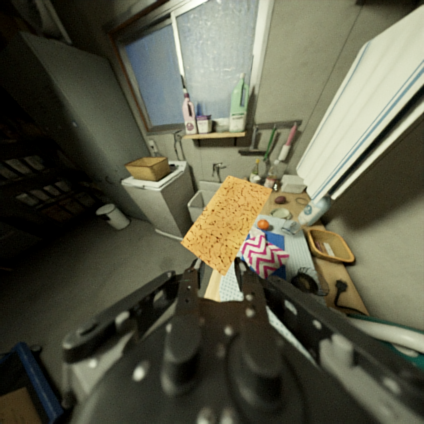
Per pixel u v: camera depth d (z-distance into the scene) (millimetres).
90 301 1109
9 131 1416
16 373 707
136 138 1191
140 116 1097
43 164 1744
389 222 344
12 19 700
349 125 280
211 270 1235
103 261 1433
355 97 281
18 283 1309
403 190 329
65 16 790
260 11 540
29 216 1884
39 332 965
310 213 545
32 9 654
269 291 75
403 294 285
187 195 1351
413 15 190
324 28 493
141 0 621
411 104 182
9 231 1481
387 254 332
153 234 1711
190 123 881
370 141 211
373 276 352
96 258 1476
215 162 1143
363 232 408
